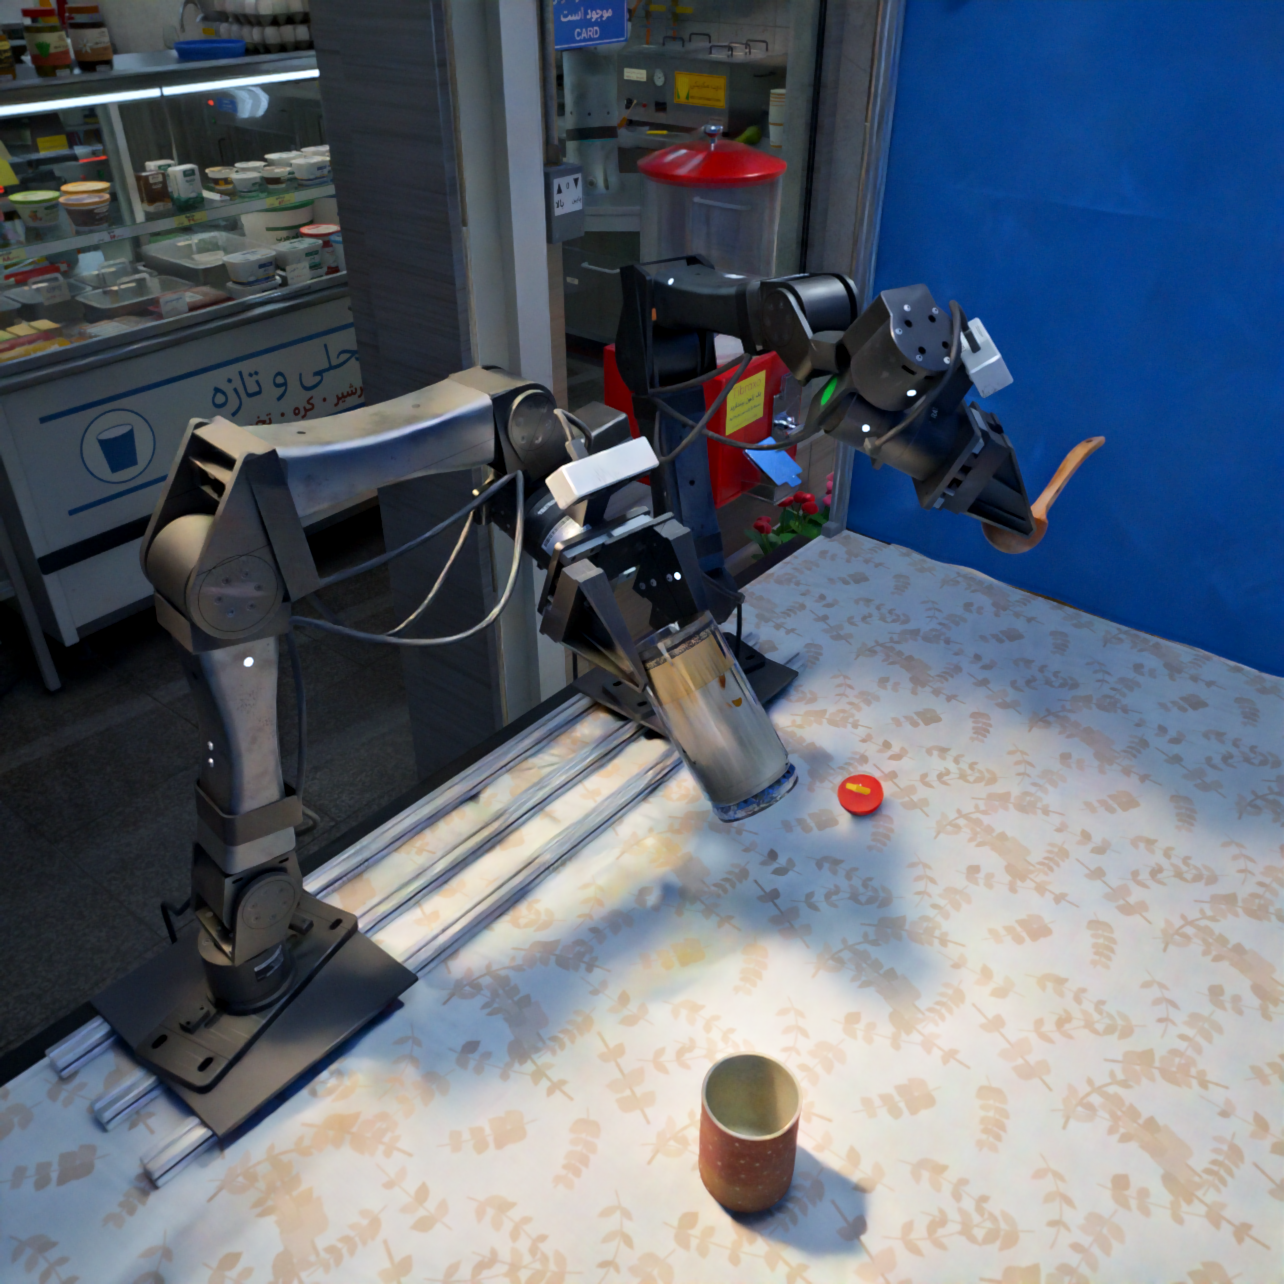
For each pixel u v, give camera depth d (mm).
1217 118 1142
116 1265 763
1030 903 1040
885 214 1419
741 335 956
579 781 1184
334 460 739
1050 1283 754
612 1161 826
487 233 1616
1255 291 1183
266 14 2945
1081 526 1427
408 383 1787
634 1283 753
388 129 1569
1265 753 1223
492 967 977
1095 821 1133
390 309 1736
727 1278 756
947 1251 771
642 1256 768
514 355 1729
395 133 1563
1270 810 1146
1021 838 1112
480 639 1971
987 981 965
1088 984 962
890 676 1345
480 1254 770
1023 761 1212
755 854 1093
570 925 1017
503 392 817
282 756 2500
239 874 827
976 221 1346
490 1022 929
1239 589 1330
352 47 1544
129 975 937
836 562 1577
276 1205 798
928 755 1220
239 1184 812
